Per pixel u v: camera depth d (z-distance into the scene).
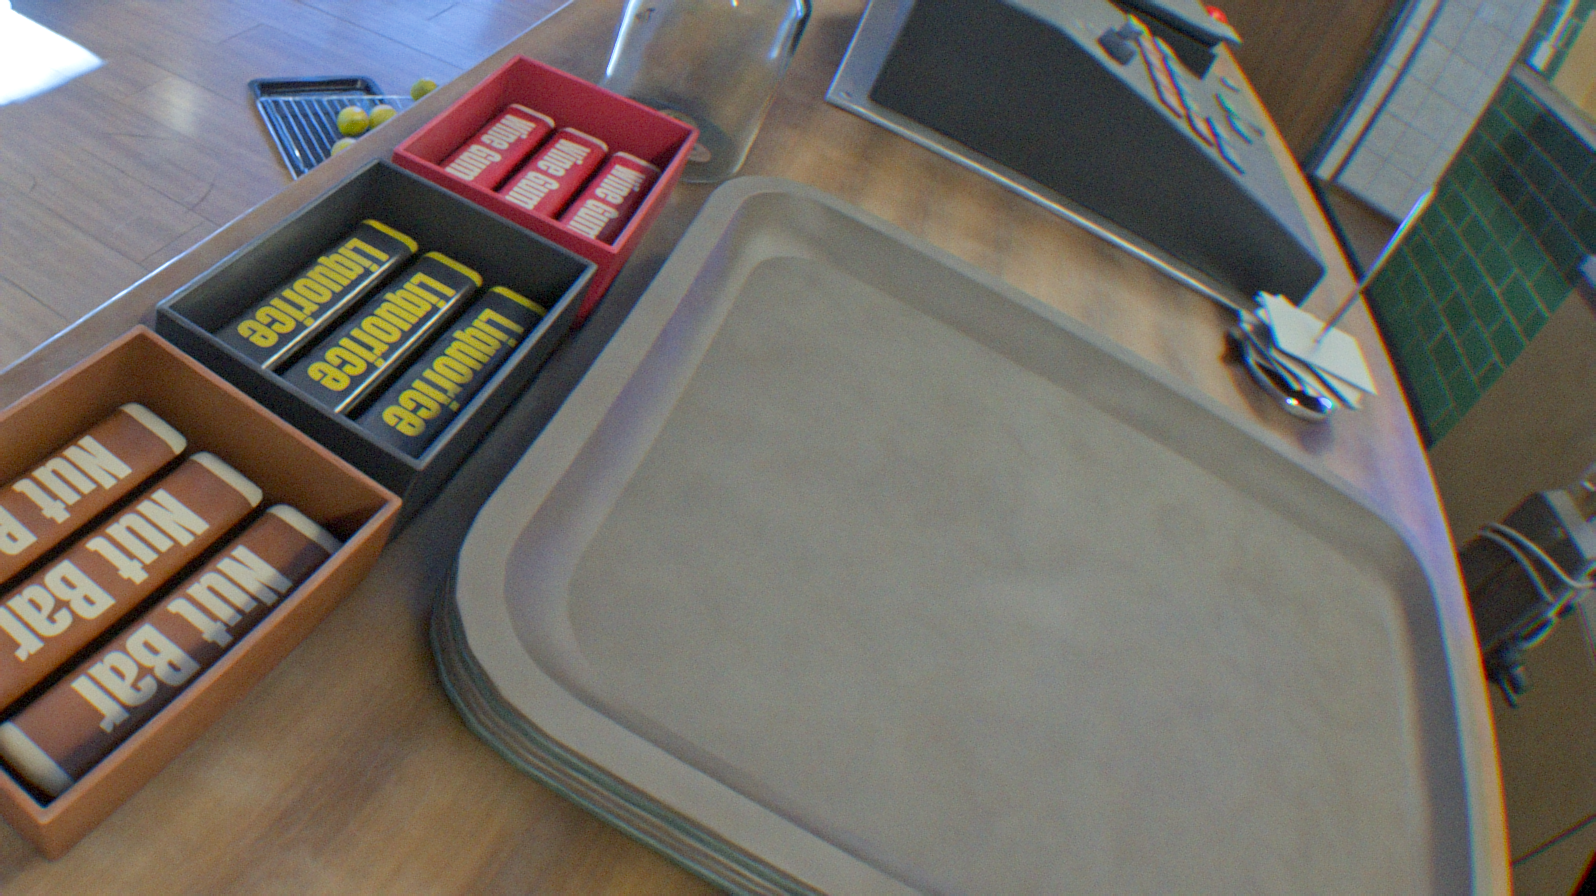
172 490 0.284
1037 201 0.503
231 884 0.208
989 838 0.185
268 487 0.298
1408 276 1.748
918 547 0.269
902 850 0.186
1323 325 0.368
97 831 0.217
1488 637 0.566
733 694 0.229
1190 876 0.160
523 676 0.216
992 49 0.502
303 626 0.254
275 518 0.278
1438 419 1.394
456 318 0.367
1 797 0.197
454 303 0.362
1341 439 0.338
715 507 0.283
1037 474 0.294
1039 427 0.314
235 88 2.296
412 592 0.283
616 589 0.258
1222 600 0.240
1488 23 1.868
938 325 0.362
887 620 0.247
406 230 0.401
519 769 0.220
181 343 0.315
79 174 1.973
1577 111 0.993
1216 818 0.173
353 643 0.268
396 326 0.348
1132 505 0.280
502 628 0.227
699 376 0.331
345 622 0.274
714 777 0.205
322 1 2.732
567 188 0.430
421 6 2.768
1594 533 0.516
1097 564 0.259
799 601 0.254
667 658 0.239
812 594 0.255
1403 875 0.132
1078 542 0.267
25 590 0.252
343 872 0.212
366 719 0.248
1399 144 2.340
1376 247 2.344
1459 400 1.330
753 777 0.208
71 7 2.579
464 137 0.466
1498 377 0.875
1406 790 0.156
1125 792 0.188
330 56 2.466
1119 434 0.311
